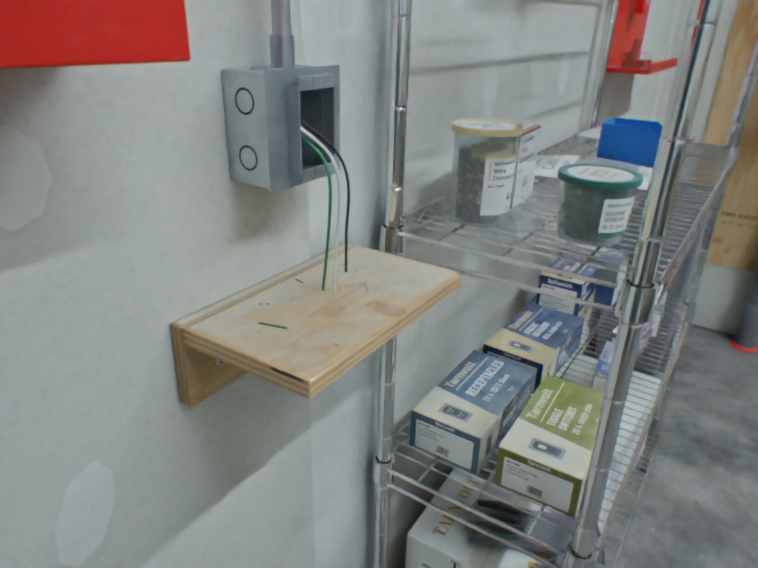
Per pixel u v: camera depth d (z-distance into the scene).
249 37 0.560
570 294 1.348
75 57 0.304
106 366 0.517
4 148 0.407
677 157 0.587
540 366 1.124
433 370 1.141
